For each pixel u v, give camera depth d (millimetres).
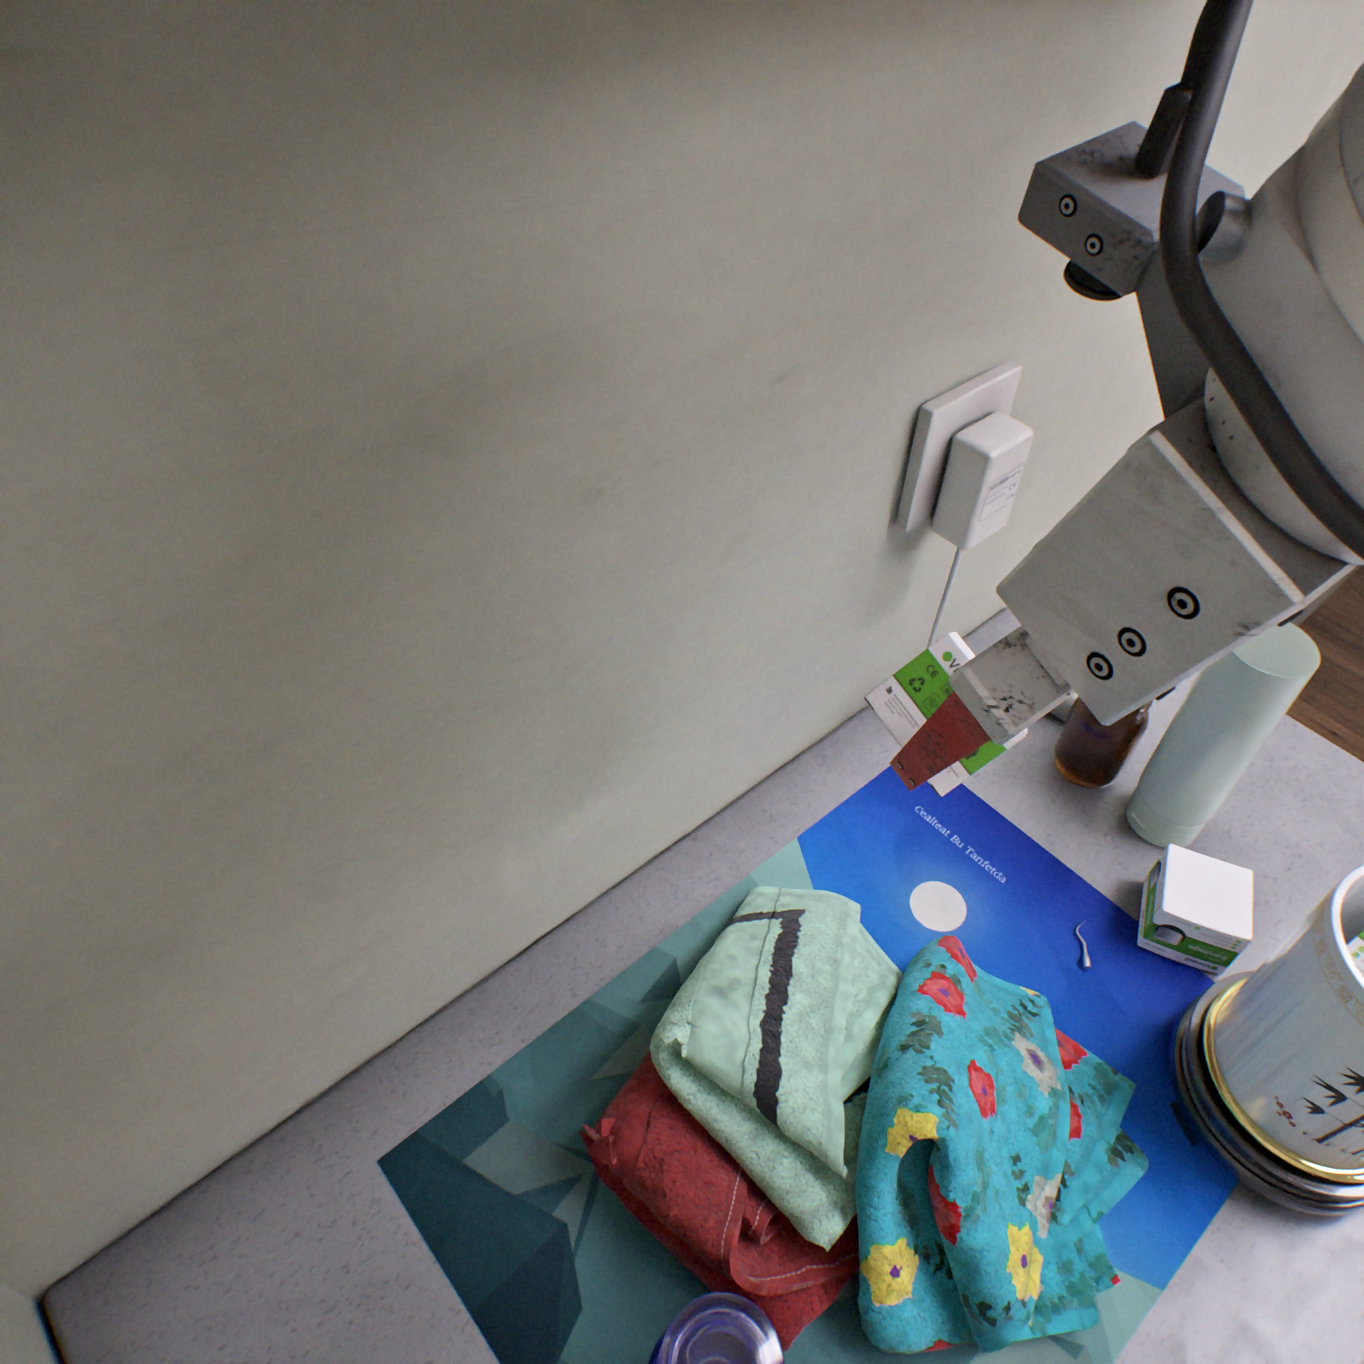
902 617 681
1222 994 529
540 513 388
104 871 344
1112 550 237
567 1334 450
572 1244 475
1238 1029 487
